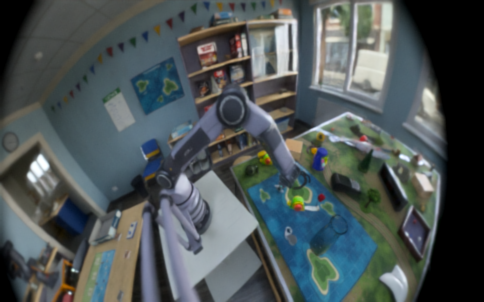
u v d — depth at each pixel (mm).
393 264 175
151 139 2081
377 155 506
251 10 1410
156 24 1237
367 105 1034
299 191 621
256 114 248
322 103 1891
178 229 652
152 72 1560
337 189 516
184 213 485
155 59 1489
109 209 2414
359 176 519
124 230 945
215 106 257
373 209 367
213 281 1092
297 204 527
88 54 1050
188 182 524
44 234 760
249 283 1007
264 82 2122
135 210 1105
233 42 1477
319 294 288
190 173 2388
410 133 498
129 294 546
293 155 801
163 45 1422
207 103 2075
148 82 1614
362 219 374
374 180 450
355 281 245
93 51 1067
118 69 1362
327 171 641
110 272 659
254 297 906
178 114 2042
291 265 398
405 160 372
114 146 1928
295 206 530
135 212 1084
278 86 2229
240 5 1346
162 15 1195
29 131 704
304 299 299
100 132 1703
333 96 1632
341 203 474
